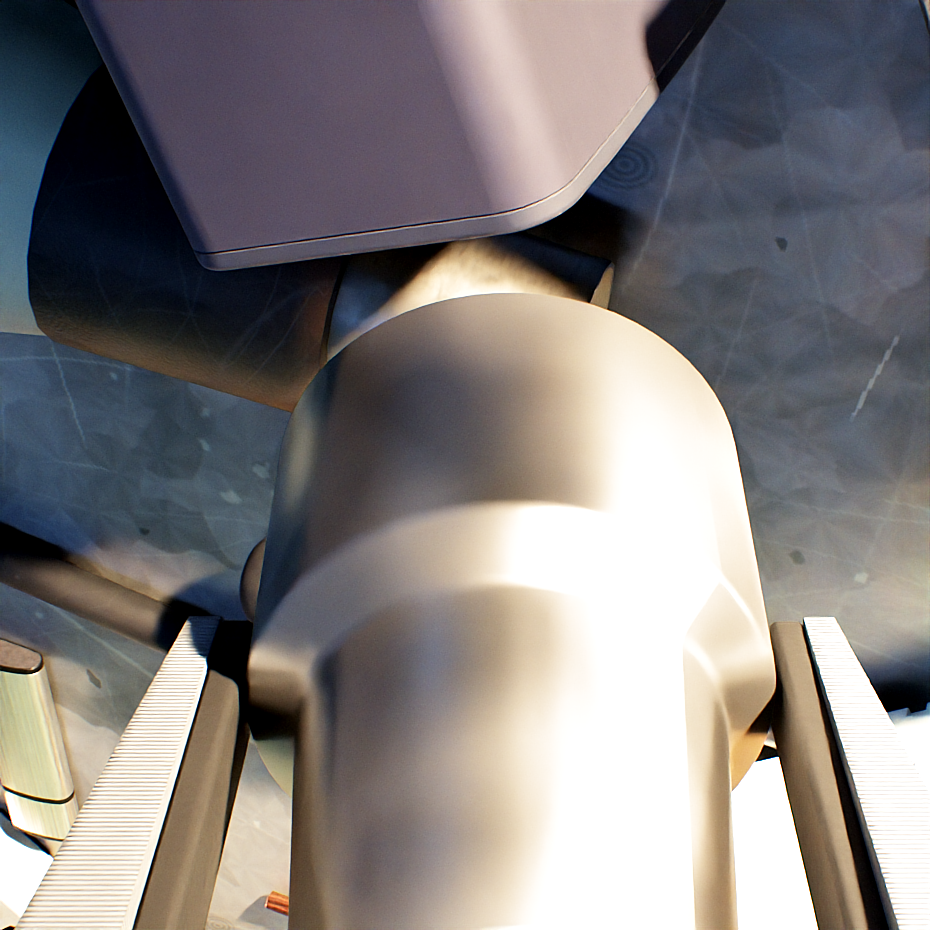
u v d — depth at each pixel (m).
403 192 0.233
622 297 0.330
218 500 0.404
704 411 0.110
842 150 0.295
